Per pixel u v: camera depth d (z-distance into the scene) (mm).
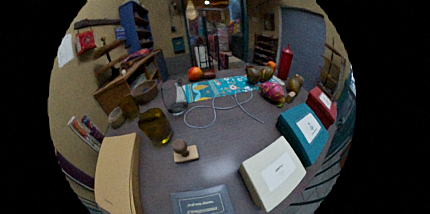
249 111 306
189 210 107
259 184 101
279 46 1820
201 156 217
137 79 855
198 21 934
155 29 1739
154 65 1423
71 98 201
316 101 175
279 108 292
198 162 206
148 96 405
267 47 2256
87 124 280
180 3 1402
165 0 1235
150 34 1754
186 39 2139
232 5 2066
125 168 156
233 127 270
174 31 1918
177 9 1512
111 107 640
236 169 180
